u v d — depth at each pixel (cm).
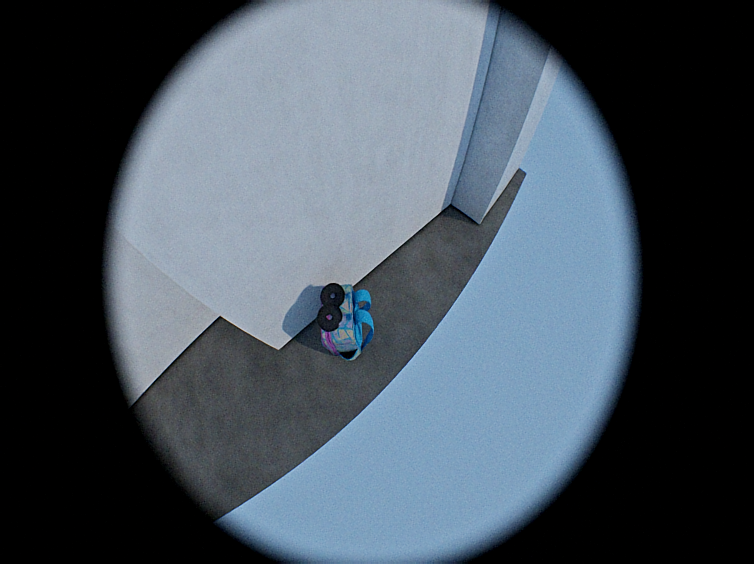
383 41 35.8
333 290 82.8
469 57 59.4
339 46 31.0
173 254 31.9
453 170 139.2
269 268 66.1
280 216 57.0
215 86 19.8
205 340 106.0
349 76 39.9
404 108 62.7
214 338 107.9
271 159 42.4
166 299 70.6
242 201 43.0
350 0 21.6
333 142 53.7
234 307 61.1
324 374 101.4
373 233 109.4
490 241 160.9
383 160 76.4
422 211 142.8
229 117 26.7
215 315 111.9
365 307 104.3
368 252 118.9
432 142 92.7
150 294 59.4
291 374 100.1
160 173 20.5
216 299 52.0
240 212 44.4
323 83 37.0
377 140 66.1
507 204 201.7
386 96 53.4
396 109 60.7
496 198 187.6
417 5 28.9
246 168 38.3
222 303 55.1
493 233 167.5
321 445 78.2
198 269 41.1
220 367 96.7
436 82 61.6
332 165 59.8
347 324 75.5
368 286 134.7
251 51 19.9
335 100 43.3
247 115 29.7
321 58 31.1
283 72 28.2
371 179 79.2
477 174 140.8
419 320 120.1
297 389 95.4
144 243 23.3
